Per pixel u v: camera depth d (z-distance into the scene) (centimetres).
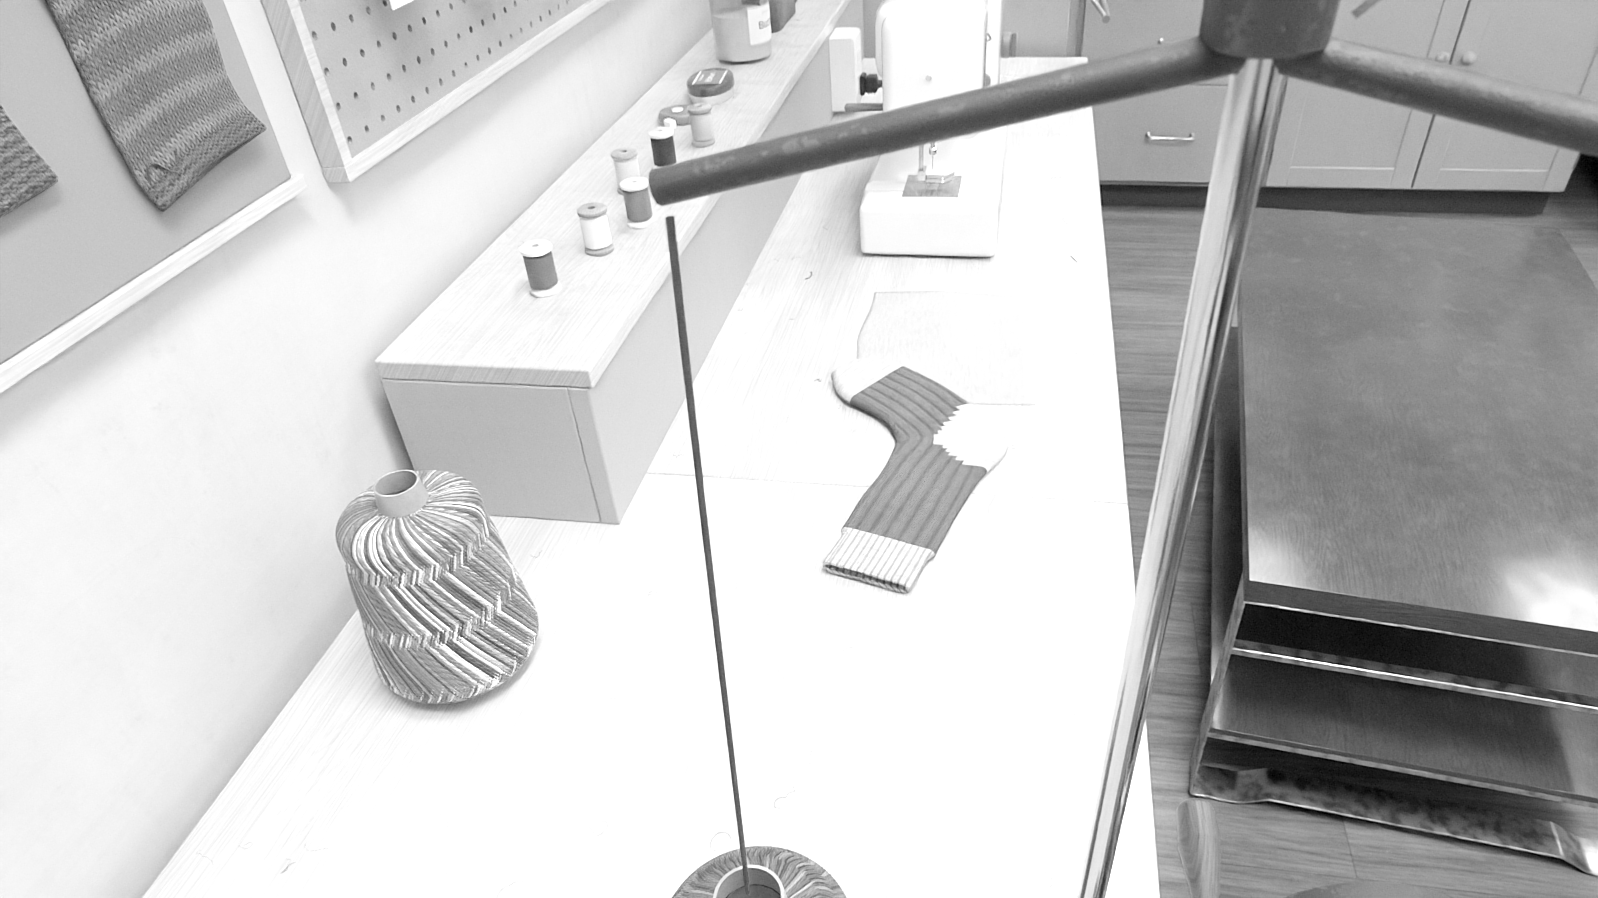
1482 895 137.3
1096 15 286.5
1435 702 143.3
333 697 74.8
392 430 89.1
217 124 64.5
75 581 59.0
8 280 52.6
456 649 69.1
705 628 78.5
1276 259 192.7
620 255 95.5
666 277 96.4
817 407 102.1
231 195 67.2
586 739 70.5
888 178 130.9
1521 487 135.8
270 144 70.4
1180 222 313.9
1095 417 98.1
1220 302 21.9
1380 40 278.2
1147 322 265.8
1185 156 306.4
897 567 80.9
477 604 68.8
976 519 87.0
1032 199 140.8
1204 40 19.0
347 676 76.4
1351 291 181.3
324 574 81.3
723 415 101.9
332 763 70.0
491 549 69.6
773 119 132.7
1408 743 138.1
